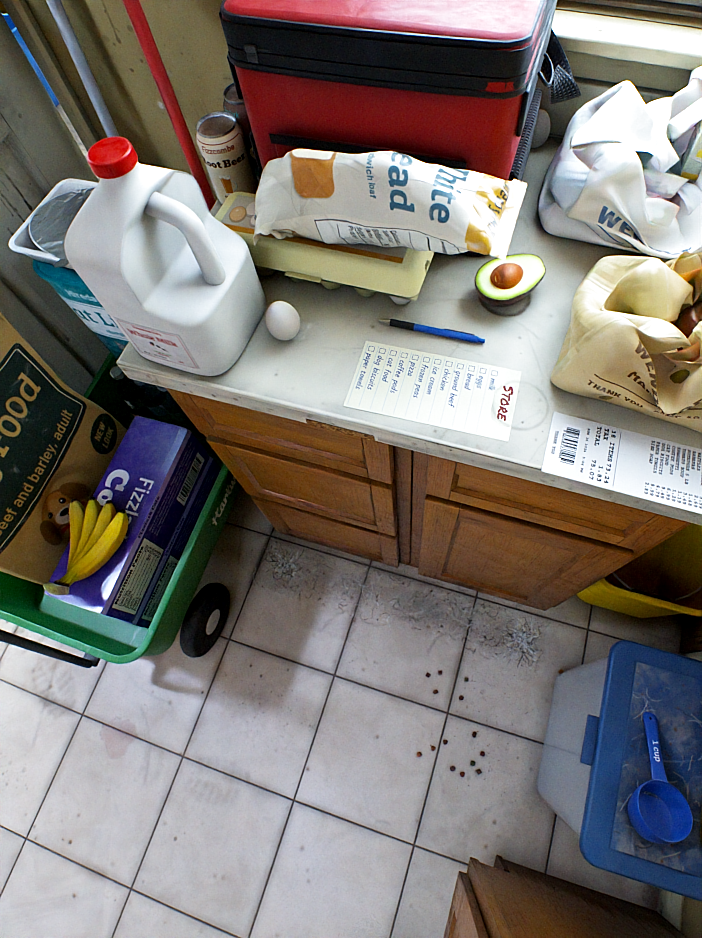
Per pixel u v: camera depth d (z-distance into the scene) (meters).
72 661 1.108
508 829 1.182
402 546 1.192
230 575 1.466
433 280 0.696
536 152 0.793
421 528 1.023
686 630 1.309
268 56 0.537
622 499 0.579
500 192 0.525
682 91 0.608
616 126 0.583
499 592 1.222
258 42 0.526
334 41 0.501
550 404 0.609
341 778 1.245
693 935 0.973
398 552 1.222
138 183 0.475
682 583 1.267
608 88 0.722
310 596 1.430
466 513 0.811
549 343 0.644
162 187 0.509
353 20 0.493
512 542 0.891
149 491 1.029
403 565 1.451
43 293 1.163
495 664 1.332
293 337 0.656
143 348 0.632
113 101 1.014
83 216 0.491
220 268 0.560
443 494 0.768
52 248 0.859
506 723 1.274
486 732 1.269
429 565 1.188
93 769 1.279
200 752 1.284
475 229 0.507
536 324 0.657
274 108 0.596
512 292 0.638
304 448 0.785
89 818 1.234
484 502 0.748
